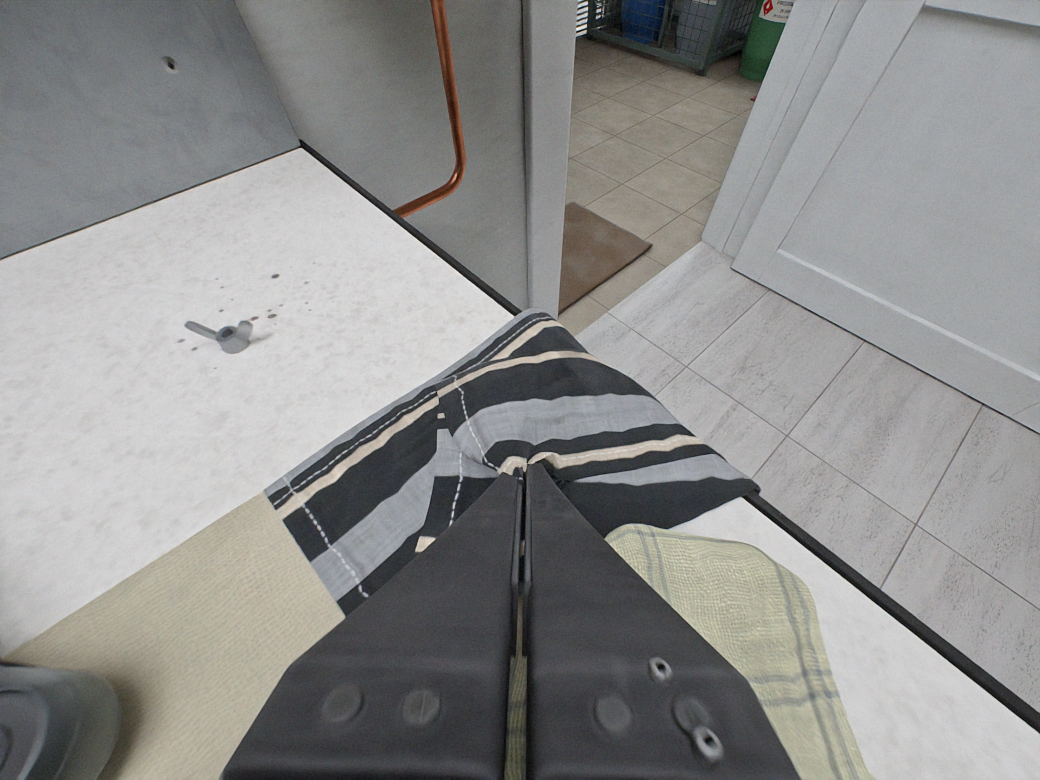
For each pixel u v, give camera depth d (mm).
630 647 57
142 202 253
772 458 986
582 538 83
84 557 138
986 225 872
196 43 228
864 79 868
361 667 53
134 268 222
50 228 233
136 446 161
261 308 203
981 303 952
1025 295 890
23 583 134
